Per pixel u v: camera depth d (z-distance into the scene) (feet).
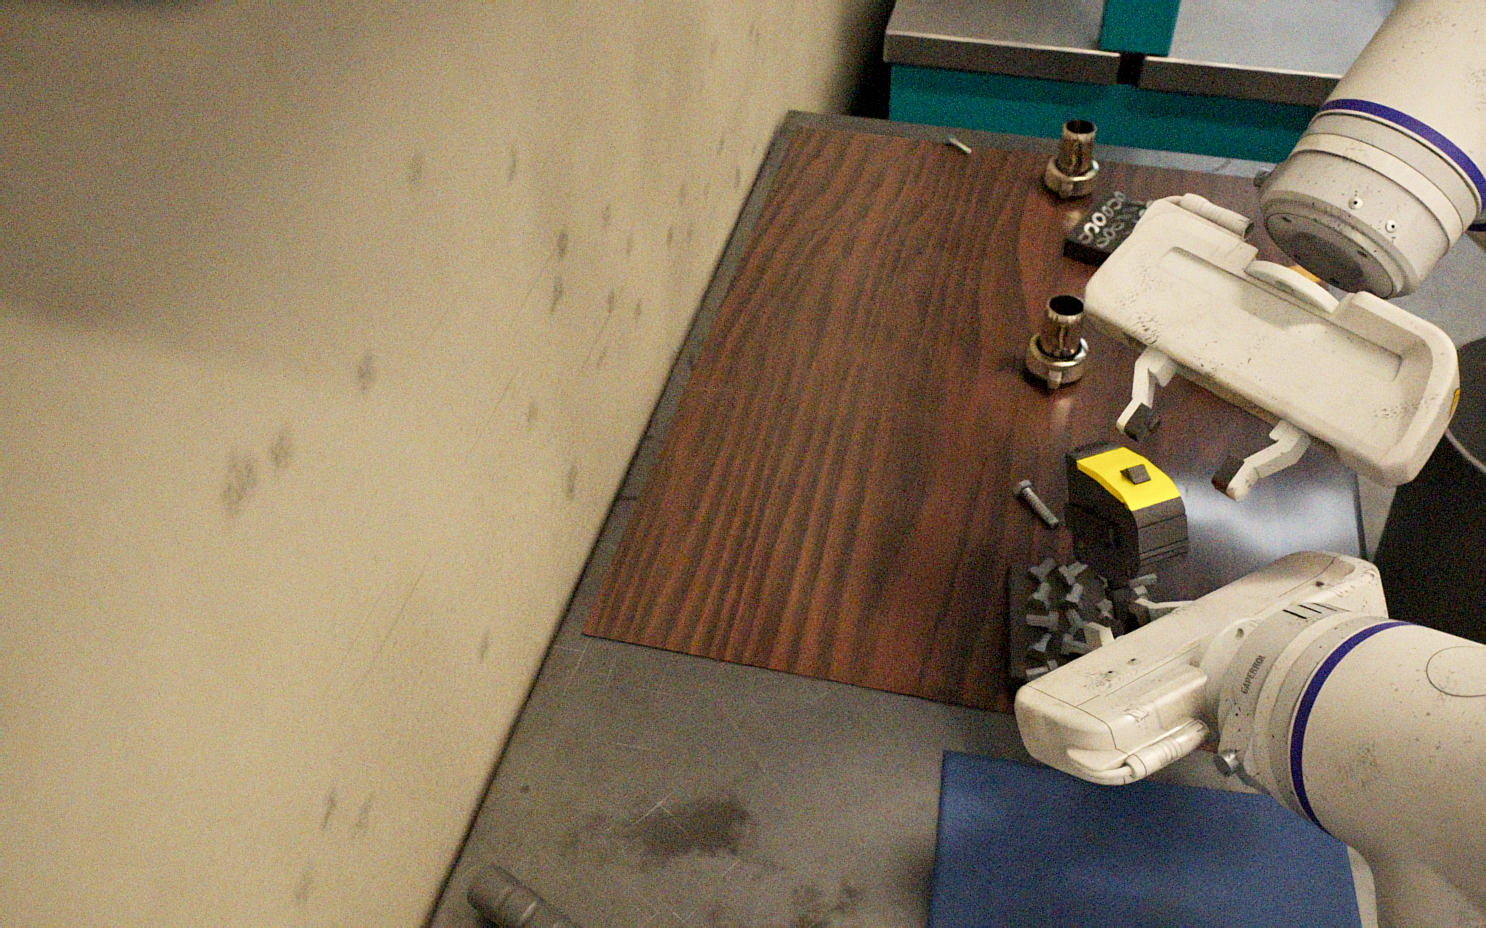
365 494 2.064
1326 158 2.310
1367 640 1.886
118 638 1.520
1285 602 2.313
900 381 3.628
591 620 3.036
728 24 3.827
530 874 2.587
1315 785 1.865
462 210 2.250
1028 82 5.169
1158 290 2.473
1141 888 2.550
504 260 2.464
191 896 1.756
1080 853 2.604
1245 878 2.562
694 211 3.779
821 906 2.533
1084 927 2.494
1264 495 3.301
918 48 5.147
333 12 1.758
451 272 2.245
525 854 2.618
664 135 3.364
